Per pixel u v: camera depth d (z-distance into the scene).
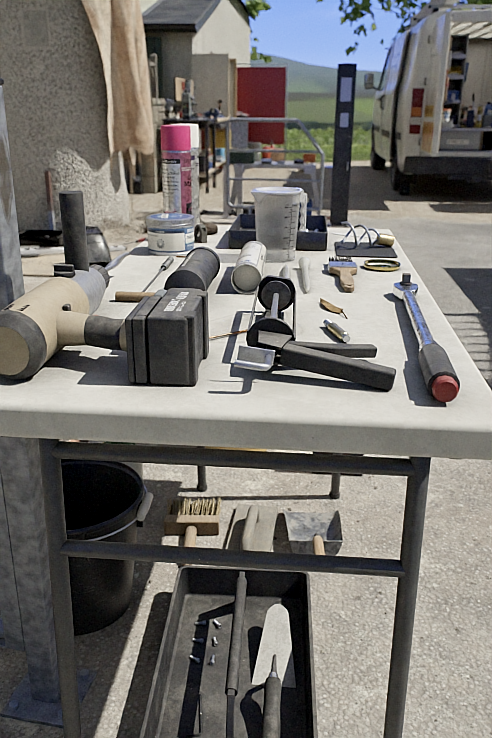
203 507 1.809
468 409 0.693
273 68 13.165
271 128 13.556
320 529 1.771
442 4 7.580
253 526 1.666
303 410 0.688
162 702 1.248
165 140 1.462
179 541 1.723
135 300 1.058
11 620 1.192
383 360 0.826
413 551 0.820
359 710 1.244
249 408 0.692
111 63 5.396
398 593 0.847
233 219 6.594
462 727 1.212
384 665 1.345
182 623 1.444
